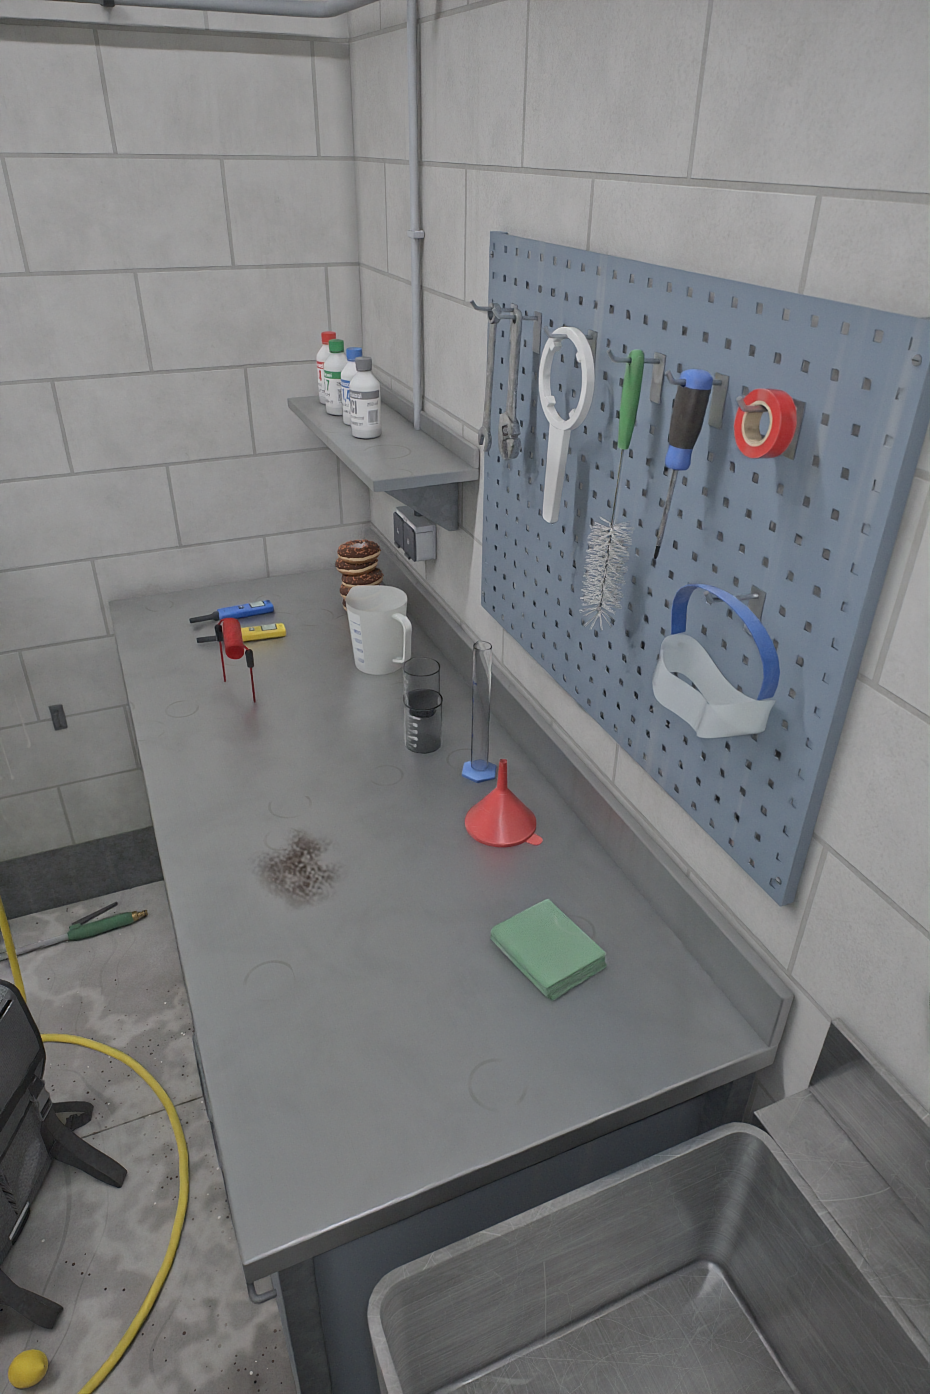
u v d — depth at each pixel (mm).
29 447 1908
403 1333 912
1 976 2295
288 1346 1321
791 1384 1011
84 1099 2005
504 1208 1129
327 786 1521
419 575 2027
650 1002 1148
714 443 964
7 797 2282
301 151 1838
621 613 1211
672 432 942
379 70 1663
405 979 1173
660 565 1103
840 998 984
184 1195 1810
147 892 2558
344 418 1818
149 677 1819
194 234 1835
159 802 1478
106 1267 1708
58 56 1615
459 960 1202
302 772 1554
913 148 704
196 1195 1827
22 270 1750
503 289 1340
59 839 2401
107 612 2149
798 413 841
